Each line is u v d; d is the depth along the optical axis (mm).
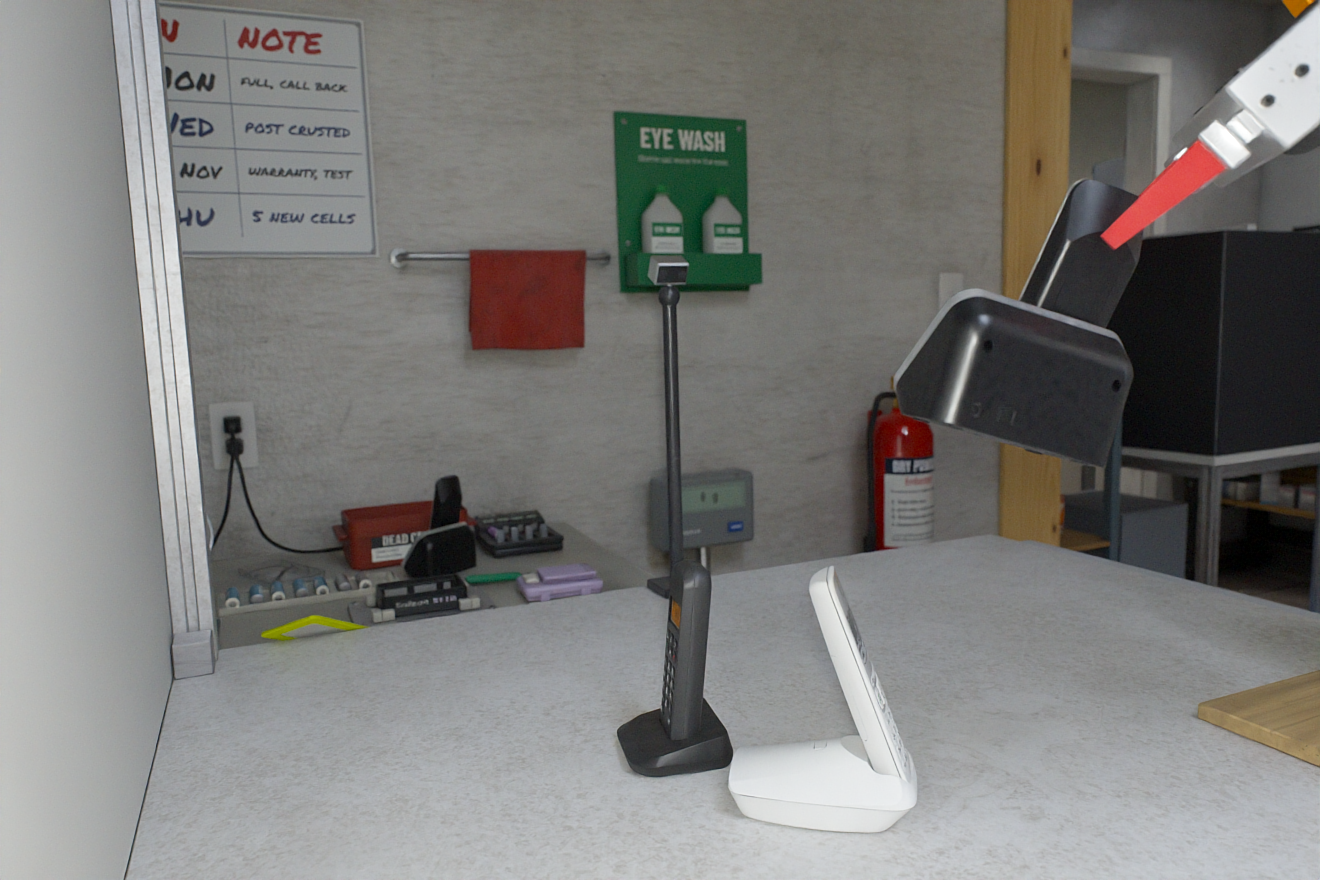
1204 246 2395
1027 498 2353
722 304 1981
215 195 1580
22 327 440
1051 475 2377
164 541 935
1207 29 3825
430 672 916
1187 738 725
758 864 573
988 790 654
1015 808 629
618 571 1478
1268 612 1021
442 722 797
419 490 1771
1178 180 476
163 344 925
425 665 936
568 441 1878
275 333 1643
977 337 478
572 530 1793
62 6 620
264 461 1658
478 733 773
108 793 551
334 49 1629
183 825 640
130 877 579
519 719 799
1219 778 661
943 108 2152
